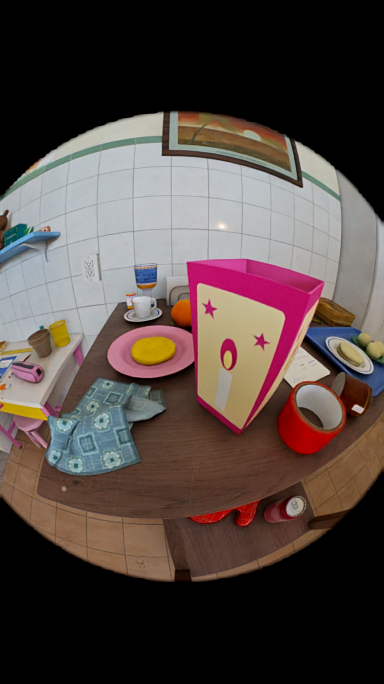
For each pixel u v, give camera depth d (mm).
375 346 300
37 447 725
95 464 161
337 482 478
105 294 678
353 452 596
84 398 258
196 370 220
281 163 366
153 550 353
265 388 139
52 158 230
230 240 614
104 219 504
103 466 162
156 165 399
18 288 558
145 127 251
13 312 613
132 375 287
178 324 458
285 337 105
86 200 437
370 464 431
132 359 351
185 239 599
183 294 625
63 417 207
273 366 123
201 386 229
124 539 387
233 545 191
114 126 210
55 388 551
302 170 369
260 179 444
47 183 318
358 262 514
